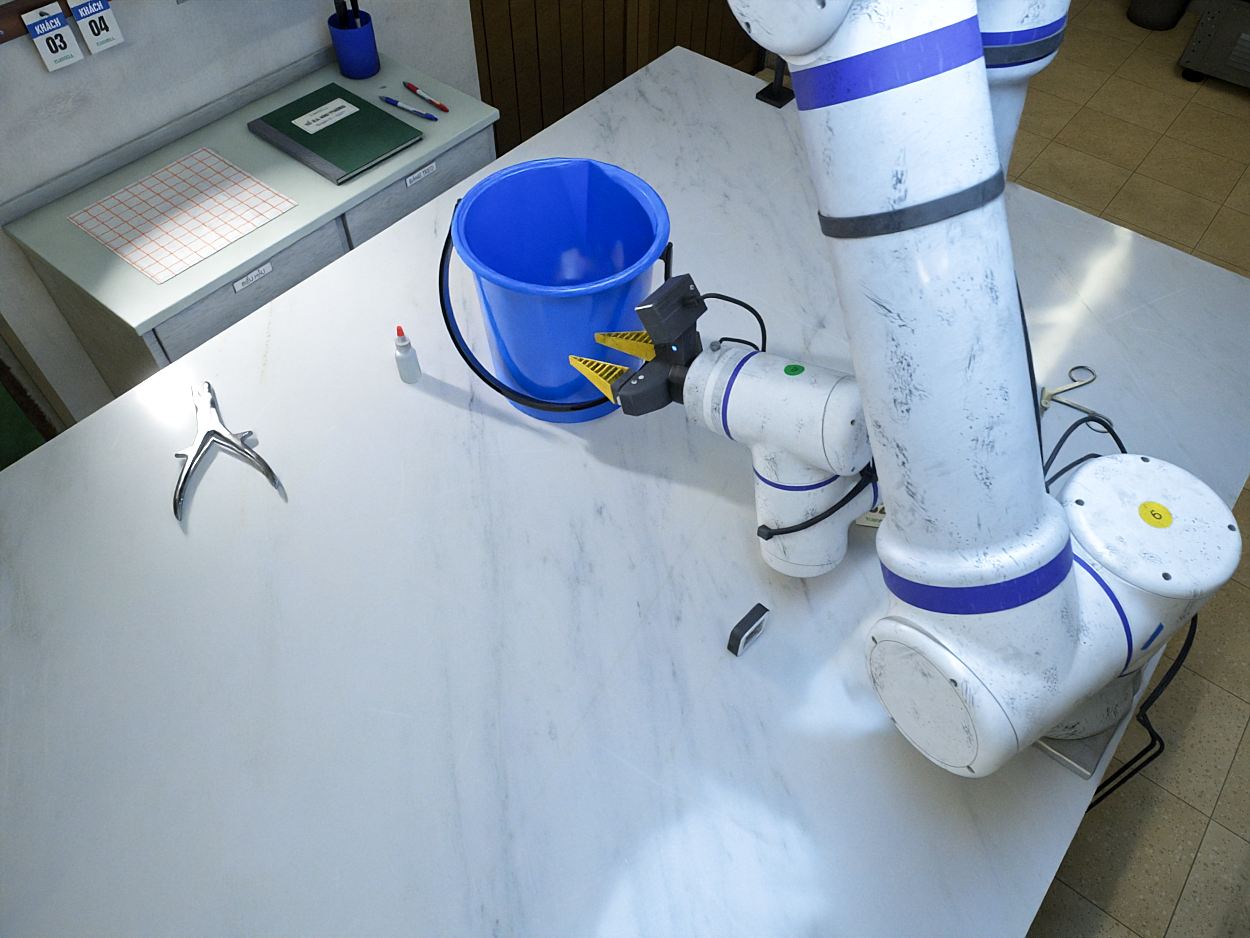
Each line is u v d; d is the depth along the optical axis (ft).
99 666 3.436
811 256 4.998
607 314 3.712
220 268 4.711
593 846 3.060
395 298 4.736
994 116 2.440
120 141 5.241
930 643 2.520
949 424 2.263
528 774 3.207
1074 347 4.585
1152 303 4.800
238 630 3.538
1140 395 4.386
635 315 3.867
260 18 5.537
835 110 2.044
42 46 4.616
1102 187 10.282
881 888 2.992
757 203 5.288
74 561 3.720
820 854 3.055
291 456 4.076
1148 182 10.355
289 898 2.946
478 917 2.920
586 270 4.420
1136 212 10.002
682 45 10.221
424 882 2.982
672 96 5.997
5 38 4.493
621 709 3.361
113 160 5.190
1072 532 2.730
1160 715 6.388
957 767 2.643
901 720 2.806
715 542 3.824
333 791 3.160
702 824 3.110
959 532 2.385
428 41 6.646
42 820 3.085
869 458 3.039
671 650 3.513
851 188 2.108
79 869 2.991
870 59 1.953
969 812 3.148
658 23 9.681
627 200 4.016
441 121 5.593
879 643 2.720
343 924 2.901
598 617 3.597
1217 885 5.697
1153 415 4.307
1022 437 2.316
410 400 4.295
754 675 3.453
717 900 2.961
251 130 5.485
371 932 2.888
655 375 3.332
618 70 9.521
